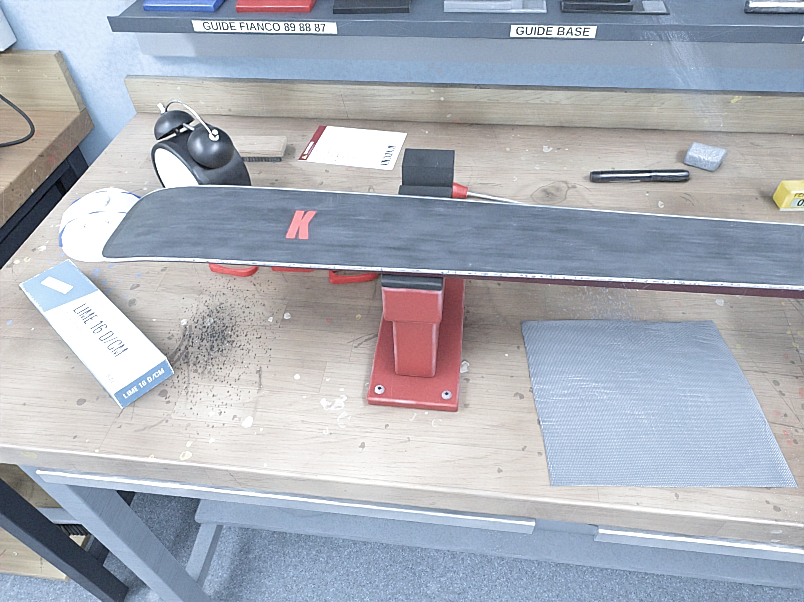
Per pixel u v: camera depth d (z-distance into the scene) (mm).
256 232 484
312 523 1191
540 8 717
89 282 655
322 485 521
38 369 606
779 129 872
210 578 1312
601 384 569
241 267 706
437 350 591
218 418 557
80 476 618
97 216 711
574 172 824
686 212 753
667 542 558
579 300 650
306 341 621
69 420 561
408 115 930
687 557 1121
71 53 941
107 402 574
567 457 515
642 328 617
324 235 479
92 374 599
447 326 613
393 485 505
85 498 769
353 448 530
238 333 632
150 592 1296
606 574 1292
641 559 1121
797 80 834
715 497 487
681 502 485
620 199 777
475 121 923
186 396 576
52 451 539
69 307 628
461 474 509
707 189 786
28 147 919
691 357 588
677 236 467
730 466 505
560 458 515
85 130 1011
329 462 521
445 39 836
